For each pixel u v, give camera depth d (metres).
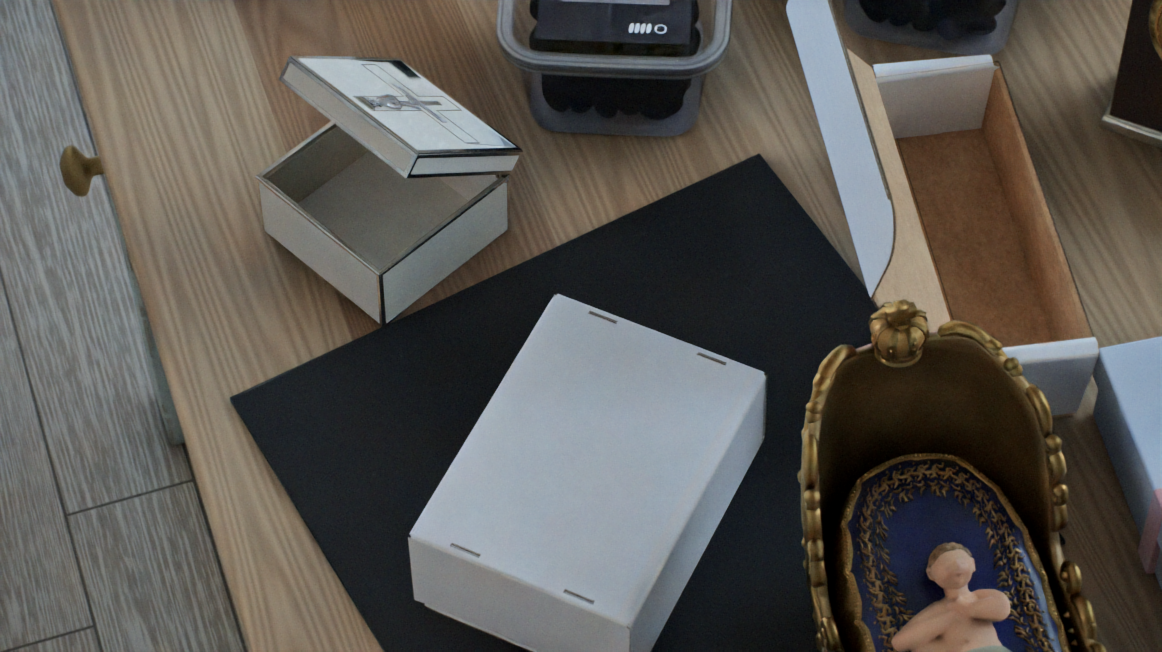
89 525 2.310
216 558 2.290
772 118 1.515
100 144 1.513
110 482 2.334
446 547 1.295
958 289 1.441
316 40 1.551
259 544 1.366
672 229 1.469
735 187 1.484
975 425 1.291
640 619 1.282
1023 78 1.529
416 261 1.421
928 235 1.461
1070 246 1.463
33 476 2.338
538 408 1.338
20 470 2.341
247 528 1.372
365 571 1.353
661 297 1.444
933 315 1.349
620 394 1.342
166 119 1.520
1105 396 1.365
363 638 1.336
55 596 2.272
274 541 1.367
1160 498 1.313
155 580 2.279
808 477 1.234
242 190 1.492
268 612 1.345
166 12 1.564
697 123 1.514
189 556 2.292
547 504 1.307
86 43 1.552
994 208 1.473
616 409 1.337
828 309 1.438
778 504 1.372
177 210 1.485
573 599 1.278
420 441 1.396
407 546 1.361
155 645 2.245
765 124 1.513
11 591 2.275
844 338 1.428
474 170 1.412
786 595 1.343
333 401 1.410
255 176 1.497
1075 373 1.372
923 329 1.243
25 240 2.479
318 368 1.422
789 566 1.352
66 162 1.609
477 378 1.417
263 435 1.399
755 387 1.343
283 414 1.406
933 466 1.284
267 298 1.451
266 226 1.464
